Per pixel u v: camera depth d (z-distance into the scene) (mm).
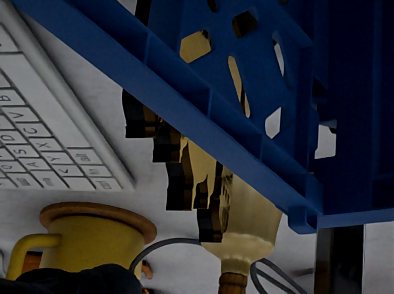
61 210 583
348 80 203
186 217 581
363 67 202
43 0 120
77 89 417
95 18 135
